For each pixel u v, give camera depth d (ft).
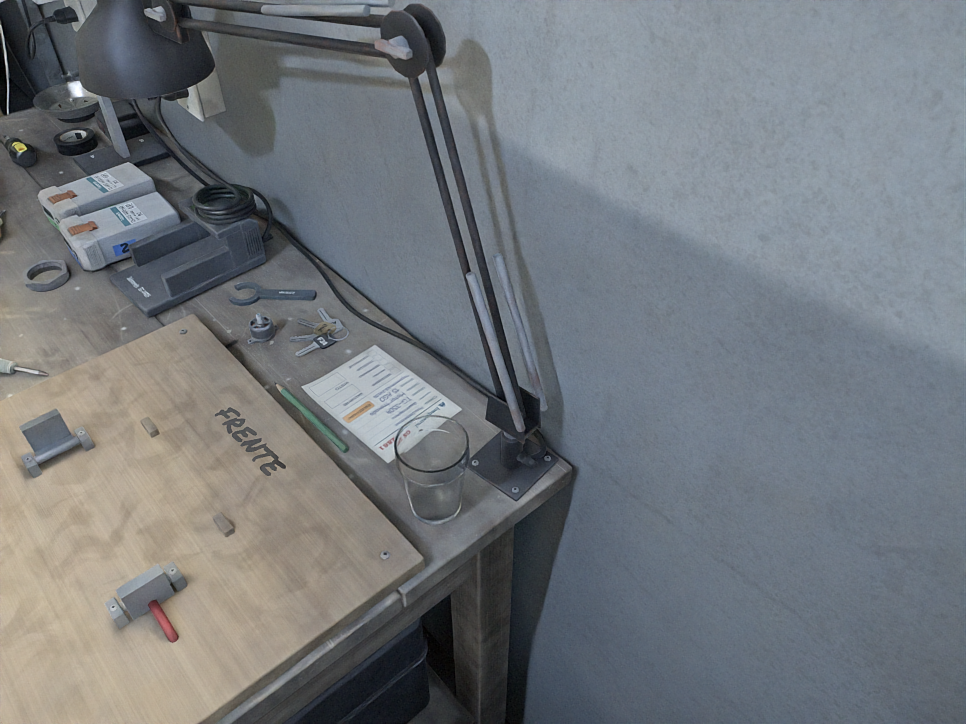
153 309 3.094
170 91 2.668
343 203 3.047
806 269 1.570
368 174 2.784
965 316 1.365
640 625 2.779
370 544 2.277
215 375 2.795
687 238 1.774
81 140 4.082
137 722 1.904
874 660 1.941
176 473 2.469
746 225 1.632
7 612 2.118
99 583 2.183
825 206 1.474
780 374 1.748
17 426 2.614
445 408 2.756
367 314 3.140
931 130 1.267
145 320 3.110
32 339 3.025
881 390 1.566
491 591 2.987
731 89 1.512
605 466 2.475
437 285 2.771
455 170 1.974
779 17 1.374
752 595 2.199
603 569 2.798
